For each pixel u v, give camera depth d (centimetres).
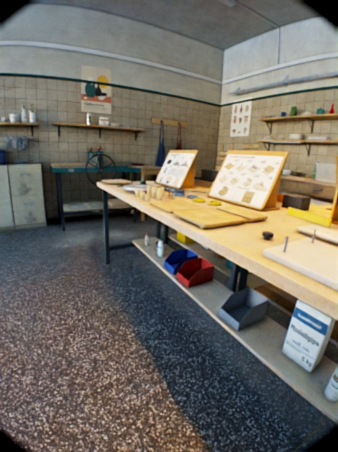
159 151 429.9
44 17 279.5
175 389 104.8
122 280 200.0
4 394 91.6
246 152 138.0
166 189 168.9
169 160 211.1
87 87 341.6
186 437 83.1
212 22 342.0
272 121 365.3
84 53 324.3
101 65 342.0
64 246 266.0
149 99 397.3
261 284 164.0
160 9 312.9
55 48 302.4
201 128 468.4
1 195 286.0
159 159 433.2
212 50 430.7
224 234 78.1
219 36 387.6
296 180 281.0
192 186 190.8
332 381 76.1
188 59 411.6
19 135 313.4
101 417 89.2
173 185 190.3
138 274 211.3
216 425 88.0
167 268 179.6
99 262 231.2
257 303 131.6
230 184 139.2
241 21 329.0
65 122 340.8
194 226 85.7
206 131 476.6
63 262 226.9
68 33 304.1
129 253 255.7
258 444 78.9
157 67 387.1
